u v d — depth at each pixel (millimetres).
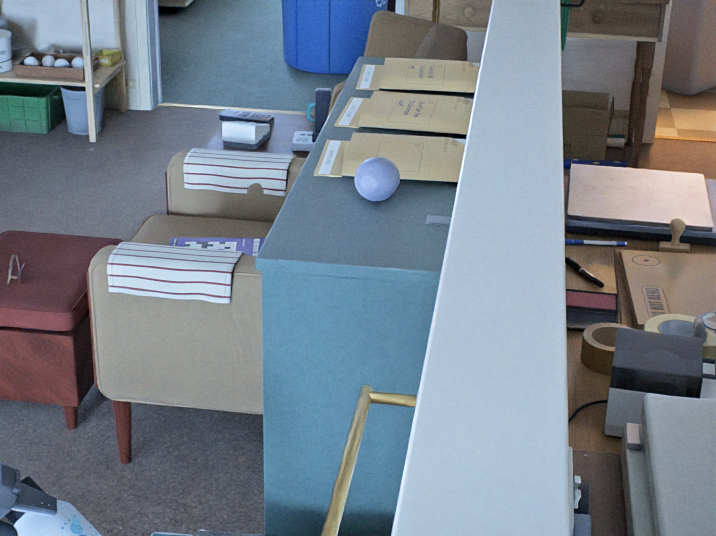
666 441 1688
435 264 1531
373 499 1670
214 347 2970
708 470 1628
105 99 5795
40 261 3431
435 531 961
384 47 3310
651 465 1648
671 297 2386
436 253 1560
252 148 3752
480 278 1366
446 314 1288
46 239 3559
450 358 1205
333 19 6230
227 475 3180
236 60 6558
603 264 2567
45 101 5395
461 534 959
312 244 1577
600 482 1802
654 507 1583
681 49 6065
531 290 1342
